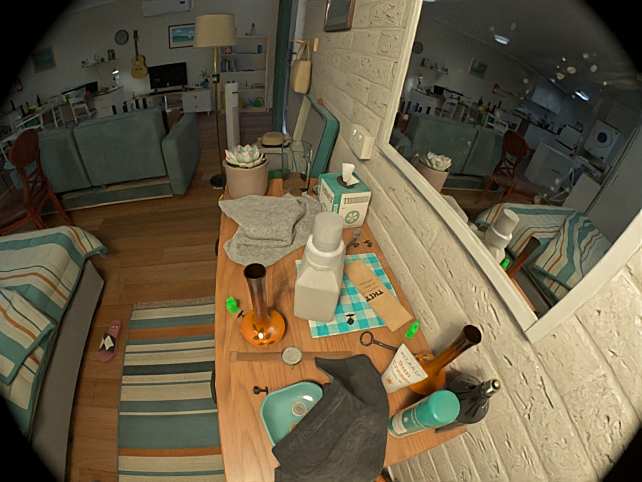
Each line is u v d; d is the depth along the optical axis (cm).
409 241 58.8
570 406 20.1
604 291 18.0
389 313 54.9
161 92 335.5
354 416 31.4
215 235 180.7
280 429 35.0
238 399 38.0
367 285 59.8
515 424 28.1
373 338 49.6
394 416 36.6
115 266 144.6
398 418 34.3
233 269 58.6
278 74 234.0
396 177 61.5
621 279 16.0
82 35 226.3
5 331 44.7
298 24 178.1
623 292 15.8
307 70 128.2
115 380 94.3
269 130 351.5
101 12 215.5
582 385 19.2
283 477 28.7
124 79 316.8
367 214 81.0
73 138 133.8
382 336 51.1
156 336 117.1
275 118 269.9
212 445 85.4
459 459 39.1
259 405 37.9
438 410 25.9
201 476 74.2
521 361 29.1
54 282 74.9
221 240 64.9
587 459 15.6
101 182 167.3
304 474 27.5
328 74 104.9
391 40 52.2
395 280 62.8
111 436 74.4
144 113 146.3
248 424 35.2
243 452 31.6
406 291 61.7
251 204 72.9
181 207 199.5
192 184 226.7
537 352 26.6
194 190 219.7
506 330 32.4
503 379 32.1
